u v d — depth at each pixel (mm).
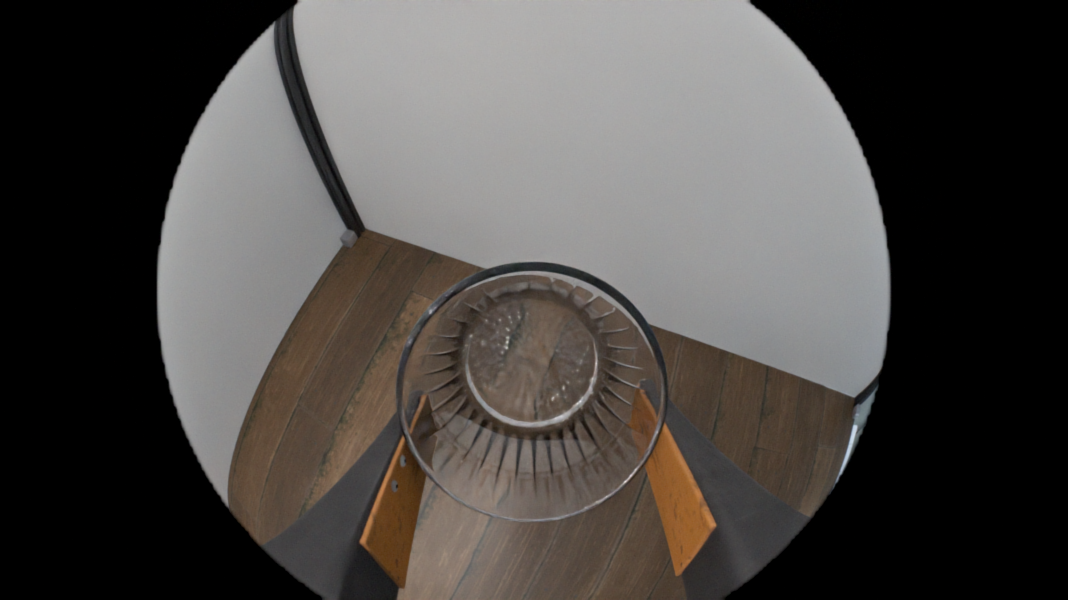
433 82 264
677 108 208
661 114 218
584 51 200
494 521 325
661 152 245
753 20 116
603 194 304
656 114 220
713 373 404
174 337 218
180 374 227
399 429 77
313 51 254
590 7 169
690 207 274
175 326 220
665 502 67
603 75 211
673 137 229
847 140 135
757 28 121
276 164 330
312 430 368
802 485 304
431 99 281
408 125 316
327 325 442
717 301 352
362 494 55
